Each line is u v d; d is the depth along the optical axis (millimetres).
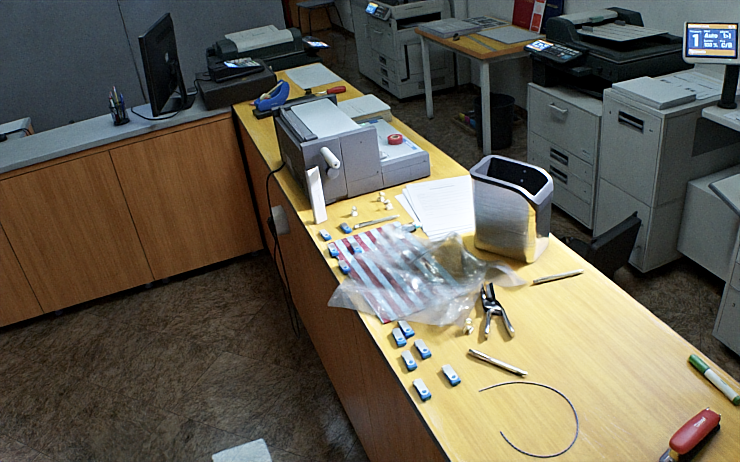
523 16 4152
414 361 1216
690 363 1118
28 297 2927
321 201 1741
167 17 2957
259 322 2857
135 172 2849
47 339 2916
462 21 4369
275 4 4470
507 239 1474
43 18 3912
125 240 2989
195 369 2617
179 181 2954
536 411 1077
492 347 1238
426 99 4787
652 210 2520
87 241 2915
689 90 2475
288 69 3288
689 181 2523
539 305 1334
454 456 1016
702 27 2105
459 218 1690
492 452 1012
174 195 2978
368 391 1636
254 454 2177
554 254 1494
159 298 3124
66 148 2665
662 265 2743
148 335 2862
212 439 2259
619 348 1183
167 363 2670
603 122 2667
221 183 3042
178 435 2291
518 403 1099
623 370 1131
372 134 1796
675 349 1156
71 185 2758
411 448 1331
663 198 2510
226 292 3102
